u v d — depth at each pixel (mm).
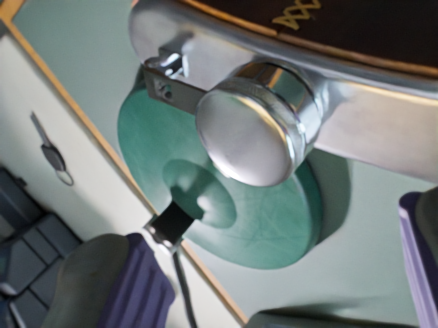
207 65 122
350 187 279
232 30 113
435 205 61
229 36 113
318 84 106
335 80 103
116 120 375
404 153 105
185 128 296
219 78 122
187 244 441
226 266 422
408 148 103
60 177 505
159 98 122
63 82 384
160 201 372
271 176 107
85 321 64
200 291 485
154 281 77
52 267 556
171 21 119
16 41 393
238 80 101
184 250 458
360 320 358
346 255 319
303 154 104
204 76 125
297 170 276
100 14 307
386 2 116
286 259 330
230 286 441
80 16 320
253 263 357
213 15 117
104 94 362
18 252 538
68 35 341
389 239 287
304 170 279
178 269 471
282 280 384
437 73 95
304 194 281
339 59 104
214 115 105
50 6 332
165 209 347
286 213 296
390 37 105
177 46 123
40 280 546
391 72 98
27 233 548
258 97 97
